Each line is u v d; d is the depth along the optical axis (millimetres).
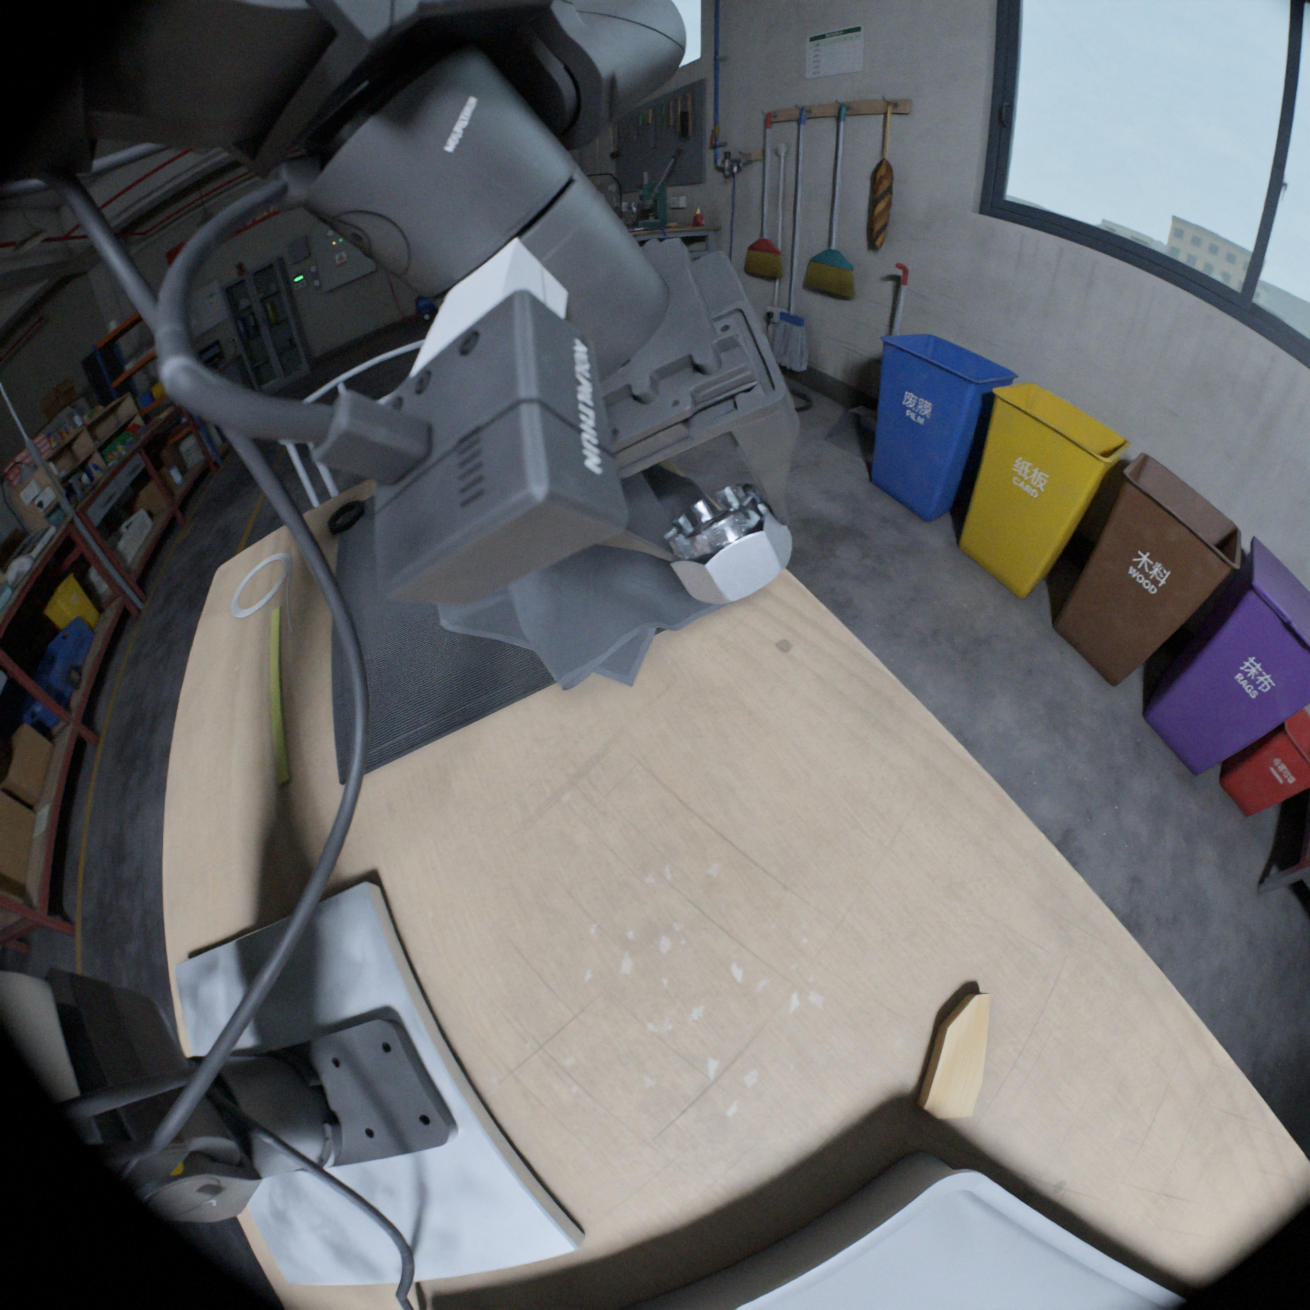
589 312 108
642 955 176
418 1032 118
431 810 217
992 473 1228
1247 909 509
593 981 164
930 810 225
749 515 187
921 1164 79
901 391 1382
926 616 1289
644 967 172
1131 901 660
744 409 130
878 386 1967
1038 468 1074
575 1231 58
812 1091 125
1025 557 1248
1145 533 843
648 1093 125
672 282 132
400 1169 58
